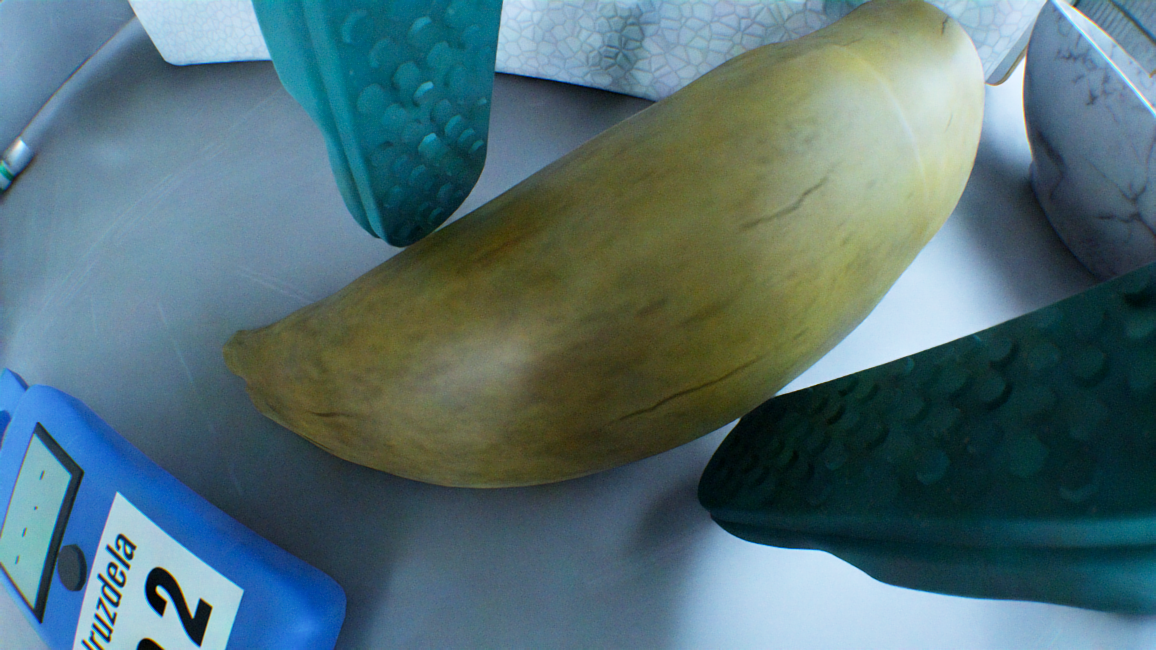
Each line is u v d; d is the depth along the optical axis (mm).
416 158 50
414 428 52
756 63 52
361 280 57
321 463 74
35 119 125
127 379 77
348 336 51
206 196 99
